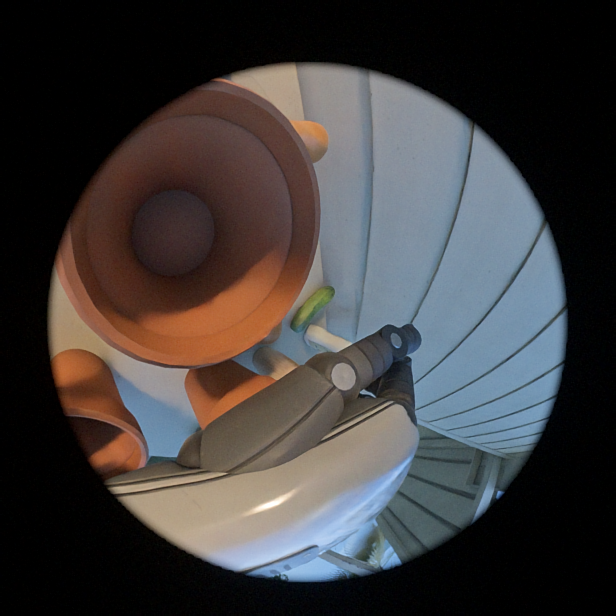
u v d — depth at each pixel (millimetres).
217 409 141
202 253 156
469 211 150
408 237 254
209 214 141
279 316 122
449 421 592
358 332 559
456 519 416
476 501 358
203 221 140
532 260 109
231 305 124
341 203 282
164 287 110
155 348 55
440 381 460
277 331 242
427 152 130
